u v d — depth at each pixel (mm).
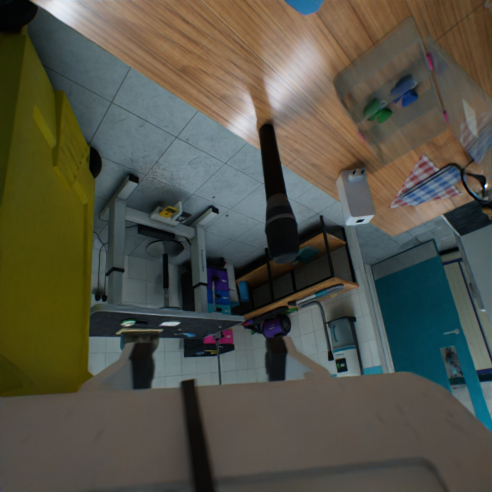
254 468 91
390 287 4315
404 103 481
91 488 84
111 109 1594
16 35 1018
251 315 3449
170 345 3152
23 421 103
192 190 2316
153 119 1692
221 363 3560
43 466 89
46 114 1136
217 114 468
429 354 3836
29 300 972
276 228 435
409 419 110
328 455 96
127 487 85
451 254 4441
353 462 94
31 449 94
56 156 1212
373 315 3015
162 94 1565
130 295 2994
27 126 989
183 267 3465
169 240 2535
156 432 101
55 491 83
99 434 100
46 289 1091
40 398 113
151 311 1812
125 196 2141
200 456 84
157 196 2314
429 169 687
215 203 2518
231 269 3679
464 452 96
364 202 621
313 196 2649
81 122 1635
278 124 504
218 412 110
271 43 383
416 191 747
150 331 2134
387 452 97
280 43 385
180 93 426
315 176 648
